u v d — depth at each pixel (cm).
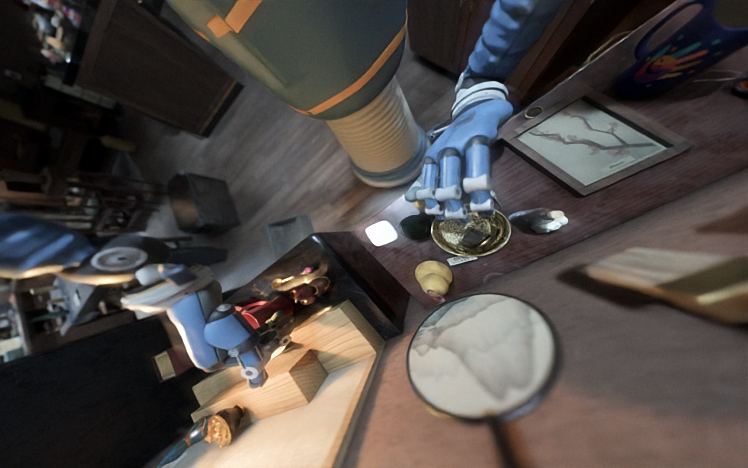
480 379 13.7
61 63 120.3
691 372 10.8
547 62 65.8
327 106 49.0
